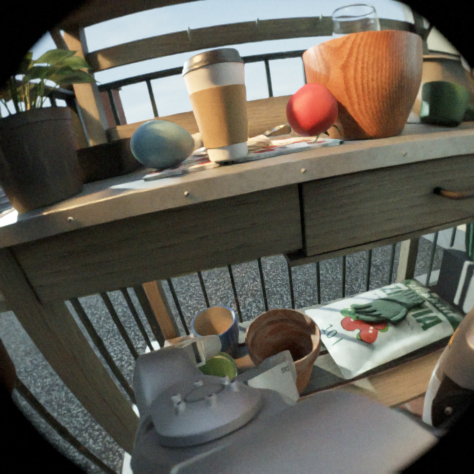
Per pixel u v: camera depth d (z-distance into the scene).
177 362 0.138
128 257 0.270
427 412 0.334
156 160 0.285
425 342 0.596
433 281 1.100
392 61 0.234
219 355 0.614
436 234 0.968
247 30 0.556
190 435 0.060
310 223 0.285
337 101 0.281
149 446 0.065
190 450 0.058
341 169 0.242
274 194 0.267
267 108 0.635
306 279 1.397
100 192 0.262
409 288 0.772
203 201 0.235
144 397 0.115
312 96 0.253
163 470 0.050
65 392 0.920
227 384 0.084
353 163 0.242
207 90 0.228
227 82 0.227
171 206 0.232
